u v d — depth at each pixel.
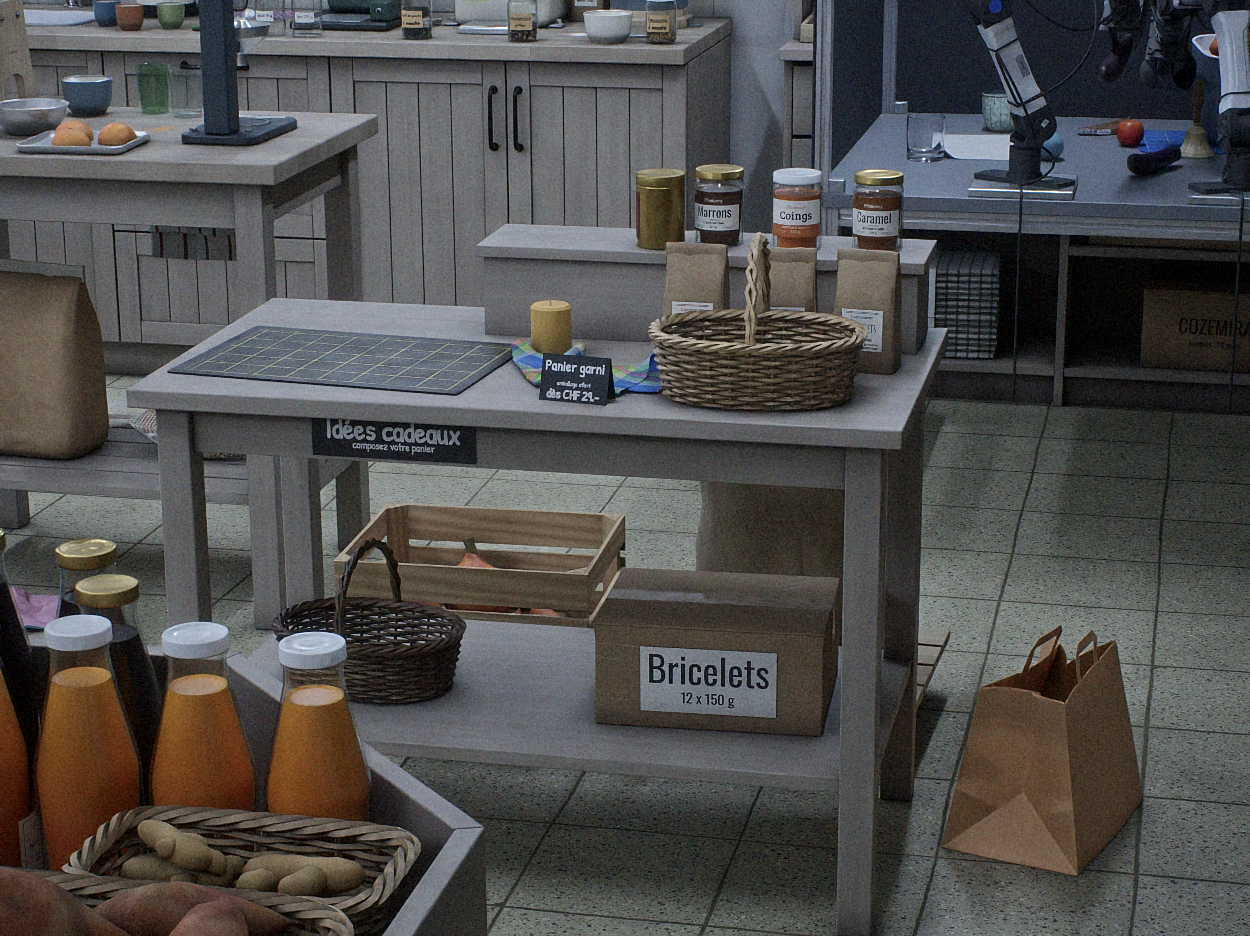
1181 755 4.296
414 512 4.681
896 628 4.042
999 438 6.158
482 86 6.301
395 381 3.660
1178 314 6.343
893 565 4.014
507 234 3.978
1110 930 3.684
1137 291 6.667
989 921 3.713
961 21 6.034
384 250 6.475
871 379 3.670
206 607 3.775
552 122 6.287
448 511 4.669
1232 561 5.266
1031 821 3.909
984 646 4.798
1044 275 6.708
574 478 5.856
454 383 3.648
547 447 3.573
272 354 3.817
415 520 4.686
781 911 3.747
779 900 3.782
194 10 6.825
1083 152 5.559
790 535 4.268
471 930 1.947
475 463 3.602
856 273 3.676
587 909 3.757
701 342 3.475
